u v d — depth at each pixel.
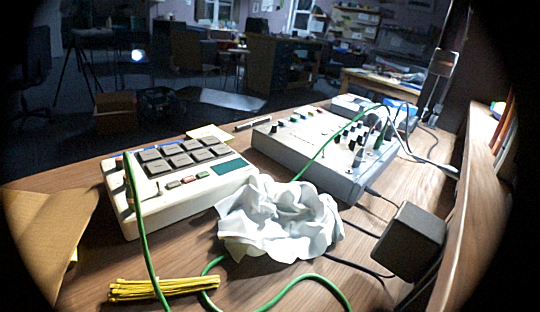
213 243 0.276
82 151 1.623
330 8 5.471
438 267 0.174
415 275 0.203
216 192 0.314
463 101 0.789
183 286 0.213
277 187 0.343
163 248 0.259
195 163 0.351
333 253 0.283
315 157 0.386
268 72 3.364
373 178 0.399
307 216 0.310
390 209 0.372
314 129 0.512
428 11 4.022
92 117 2.139
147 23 5.617
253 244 0.259
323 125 0.542
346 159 0.408
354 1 5.014
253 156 0.468
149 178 0.306
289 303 0.222
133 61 2.462
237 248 0.257
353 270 0.263
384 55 4.479
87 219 0.246
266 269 0.254
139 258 0.242
